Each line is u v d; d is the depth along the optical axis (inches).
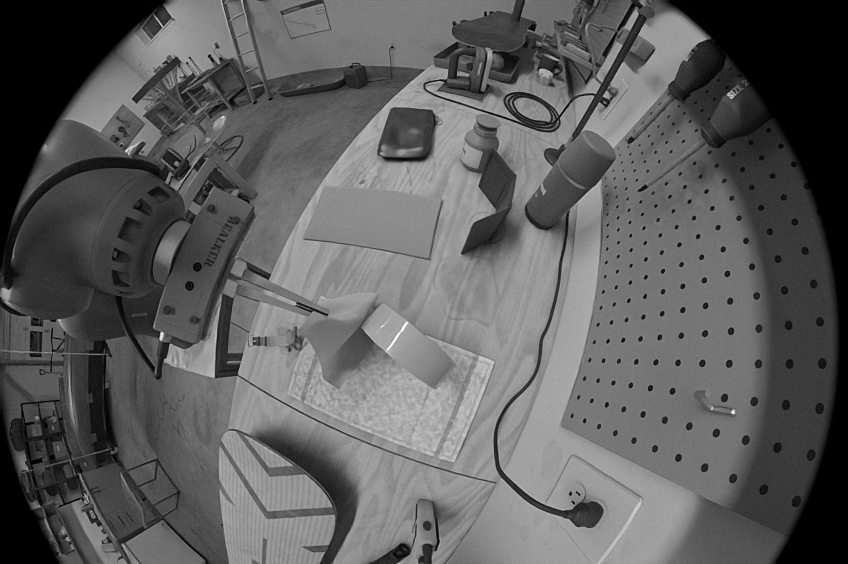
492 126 10.60
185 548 39.94
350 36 33.82
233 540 11.30
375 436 14.14
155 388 49.10
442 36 32.46
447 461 14.03
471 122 15.75
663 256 5.37
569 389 11.17
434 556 13.46
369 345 14.24
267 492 11.72
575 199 10.52
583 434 7.75
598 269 11.31
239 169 53.89
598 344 8.88
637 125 5.54
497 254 14.84
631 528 3.67
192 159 27.14
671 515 2.56
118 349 50.03
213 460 47.88
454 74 14.16
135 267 2.65
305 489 11.19
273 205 52.41
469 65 12.62
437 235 14.92
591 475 6.76
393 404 14.08
